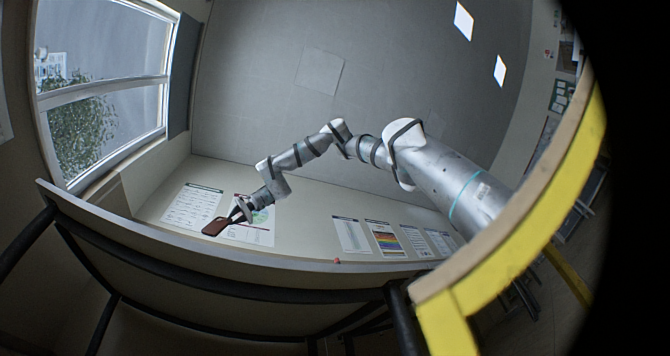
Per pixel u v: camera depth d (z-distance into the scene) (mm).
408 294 531
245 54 1864
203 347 714
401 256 1740
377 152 523
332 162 2693
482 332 662
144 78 1146
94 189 826
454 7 900
